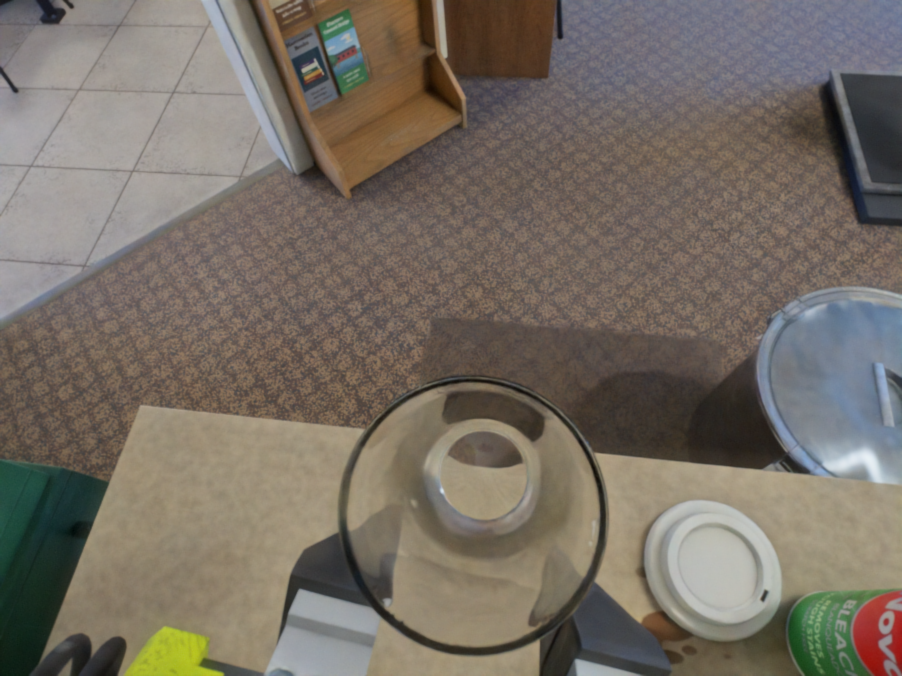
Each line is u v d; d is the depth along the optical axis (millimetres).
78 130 1952
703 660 357
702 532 380
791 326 943
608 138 1784
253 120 1921
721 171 1695
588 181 1707
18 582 542
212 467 435
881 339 922
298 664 124
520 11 1725
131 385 1475
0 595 531
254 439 444
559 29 1997
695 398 1369
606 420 1356
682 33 2002
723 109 1815
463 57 1898
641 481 411
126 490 430
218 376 1472
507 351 1457
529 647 366
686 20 2034
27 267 1681
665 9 2071
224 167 1825
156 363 1501
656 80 1896
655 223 1619
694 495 404
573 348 1450
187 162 1846
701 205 1640
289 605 141
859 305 953
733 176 1683
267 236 1680
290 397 1433
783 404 881
